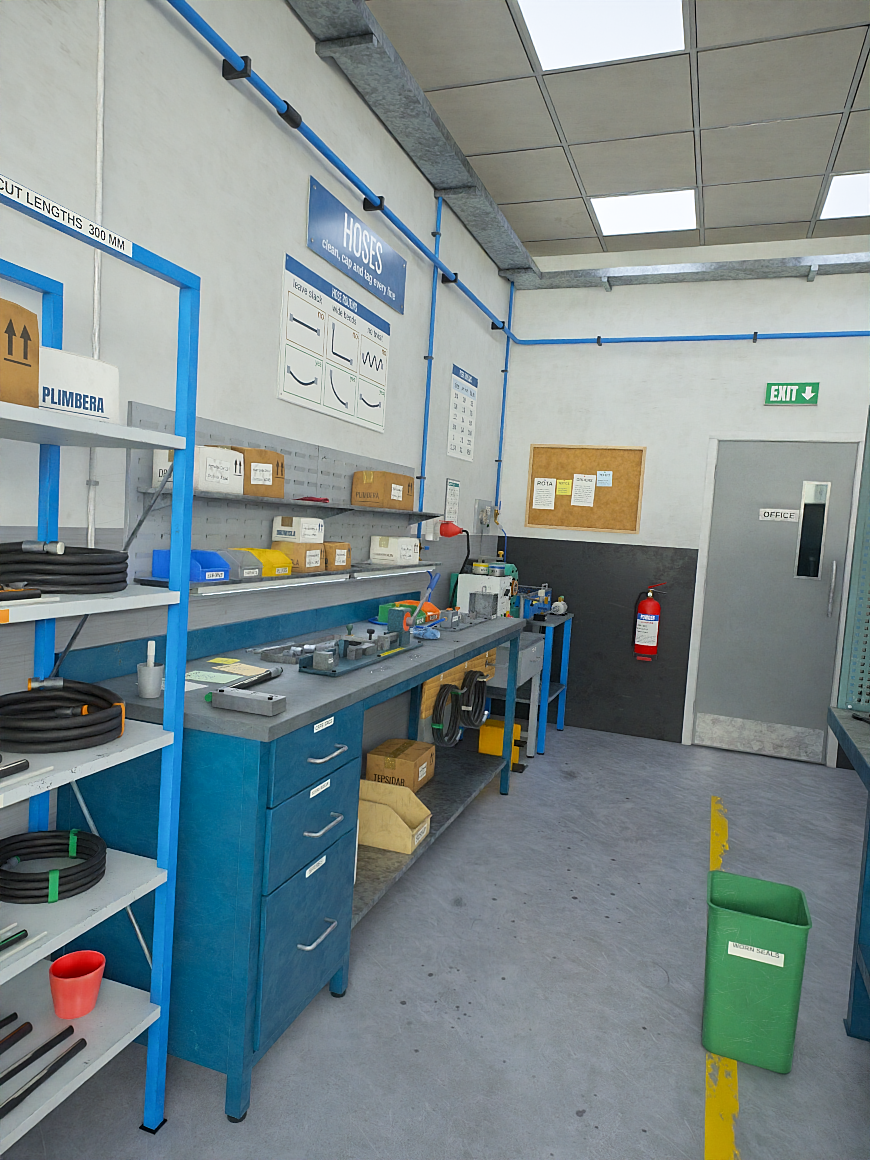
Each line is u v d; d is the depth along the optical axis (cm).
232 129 234.3
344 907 215.0
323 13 257.6
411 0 282.2
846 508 477.0
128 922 183.9
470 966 241.6
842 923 286.3
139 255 144.5
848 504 476.5
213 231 229.6
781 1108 191.7
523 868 312.4
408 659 257.3
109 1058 156.5
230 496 214.3
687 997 233.6
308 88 271.6
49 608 132.0
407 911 272.5
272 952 179.5
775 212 441.6
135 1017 165.9
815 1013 230.8
